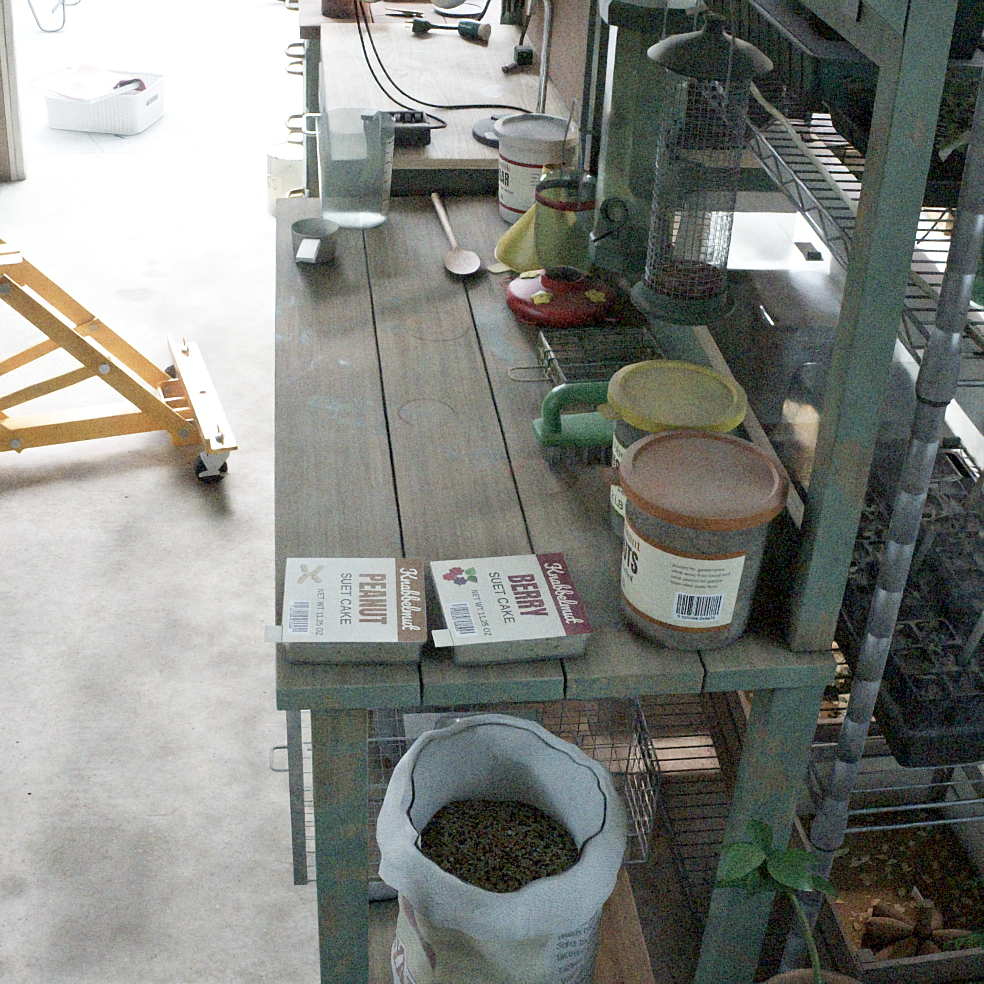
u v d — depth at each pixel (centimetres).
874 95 154.4
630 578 132.1
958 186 141.2
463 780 172.0
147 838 221.5
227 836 223.1
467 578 135.2
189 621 268.0
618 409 139.0
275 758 238.6
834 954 173.2
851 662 161.1
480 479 155.4
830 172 151.5
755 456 132.1
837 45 172.9
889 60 106.1
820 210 143.6
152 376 324.4
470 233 211.4
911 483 122.5
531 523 148.8
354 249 204.7
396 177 241.4
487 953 150.7
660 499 124.7
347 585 133.3
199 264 401.2
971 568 170.7
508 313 189.5
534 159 208.0
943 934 181.0
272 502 302.8
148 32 601.8
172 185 451.1
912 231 111.6
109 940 203.9
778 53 177.6
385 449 159.5
